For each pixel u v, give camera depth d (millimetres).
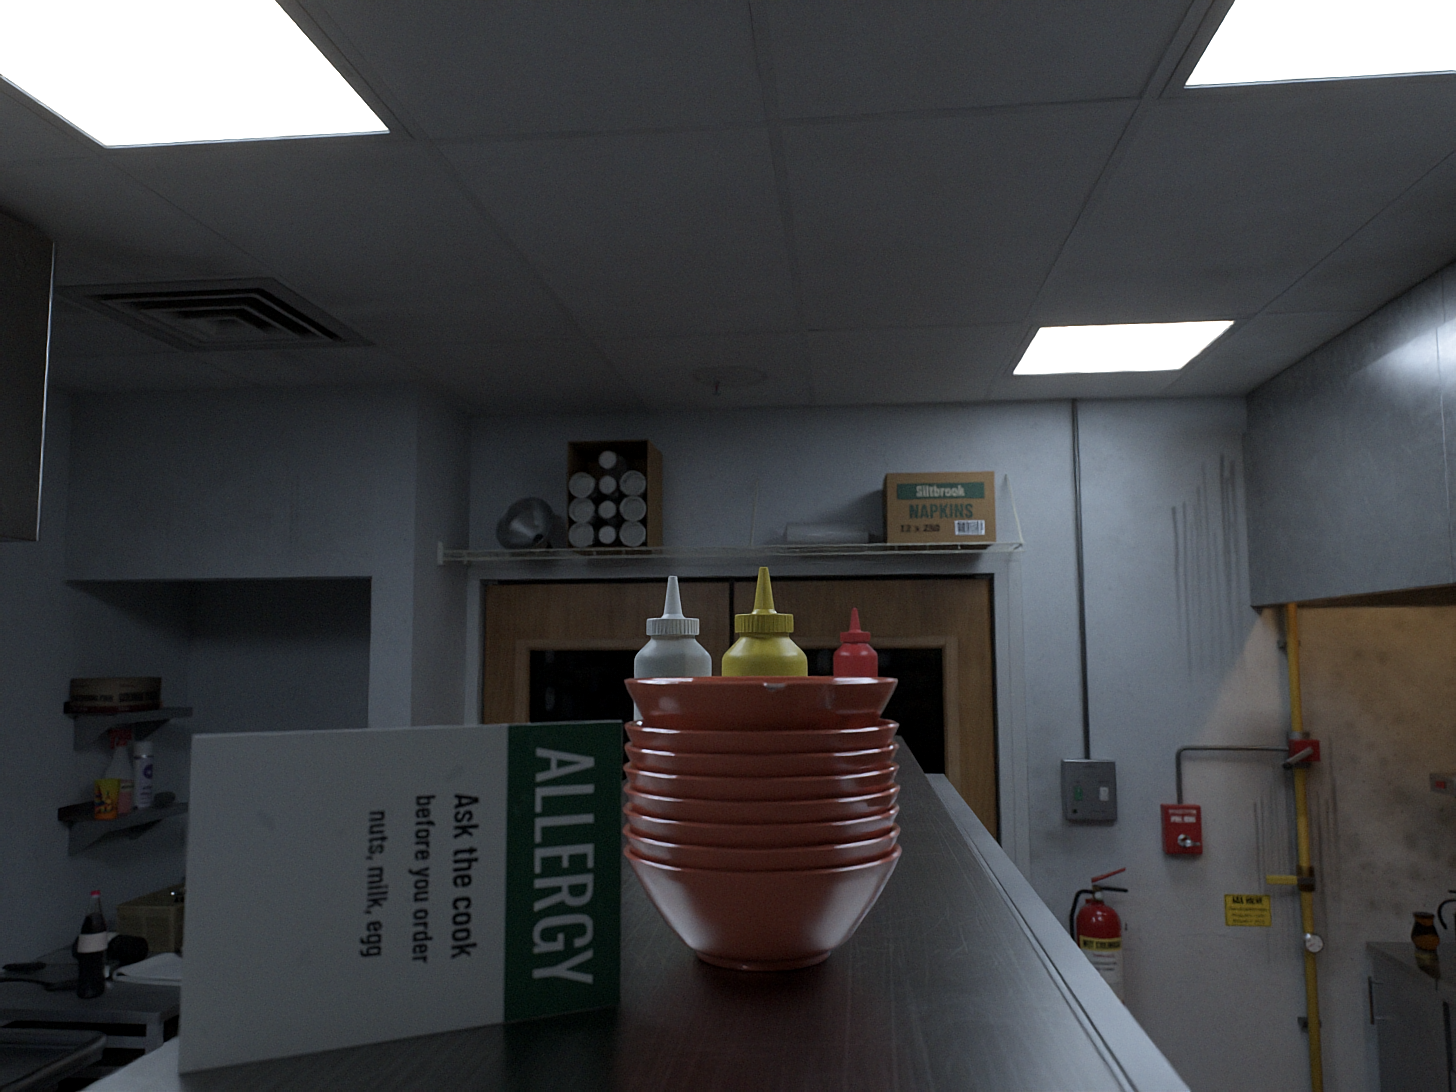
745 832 428
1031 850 3785
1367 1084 3605
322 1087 335
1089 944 3587
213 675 4373
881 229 2333
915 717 8659
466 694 4032
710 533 4008
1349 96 1783
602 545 3941
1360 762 3703
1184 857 3732
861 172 2055
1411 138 1931
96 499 3710
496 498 4105
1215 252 2478
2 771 3420
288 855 365
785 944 442
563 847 407
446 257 2483
